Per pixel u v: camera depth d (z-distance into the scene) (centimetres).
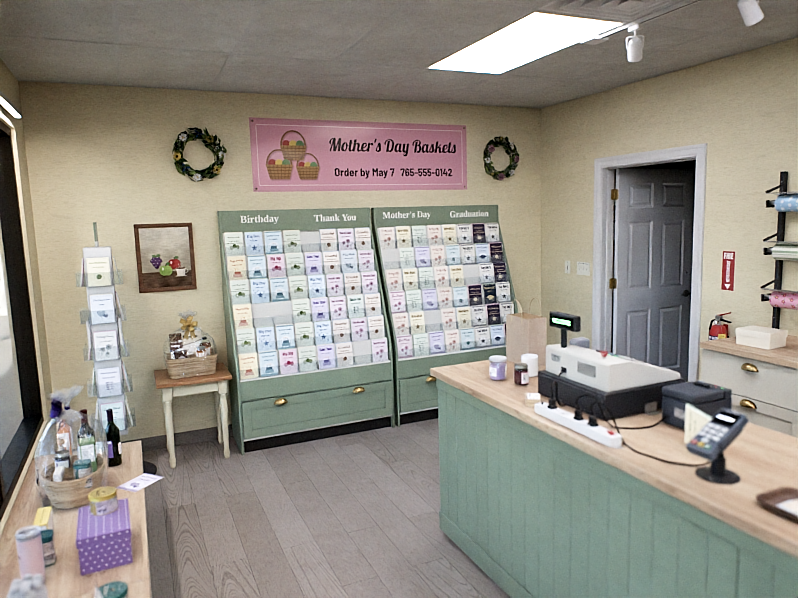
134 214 440.0
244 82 427.9
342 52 357.4
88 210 427.8
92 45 328.9
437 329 514.7
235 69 390.2
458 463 304.4
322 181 492.8
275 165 476.4
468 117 540.7
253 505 368.1
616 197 510.2
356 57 369.6
